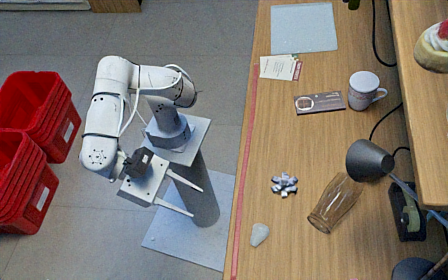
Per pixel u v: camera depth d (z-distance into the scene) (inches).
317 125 50.44
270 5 65.22
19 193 75.96
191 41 113.15
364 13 61.12
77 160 94.17
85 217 85.21
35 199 82.23
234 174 86.41
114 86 38.10
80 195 88.52
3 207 72.73
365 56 56.08
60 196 89.06
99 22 123.45
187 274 75.39
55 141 89.73
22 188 76.70
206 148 91.32
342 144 48.37
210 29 115.04
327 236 42.17
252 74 56.98
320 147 48.52
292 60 57.33
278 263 41.22
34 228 83.02
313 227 42.91
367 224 42.37
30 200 80.49
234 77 102.99
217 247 77.08
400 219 40.32
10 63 117.41
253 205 45.27
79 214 85.82
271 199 45.41
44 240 83.43
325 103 51.68
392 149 47.10
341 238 41.86
